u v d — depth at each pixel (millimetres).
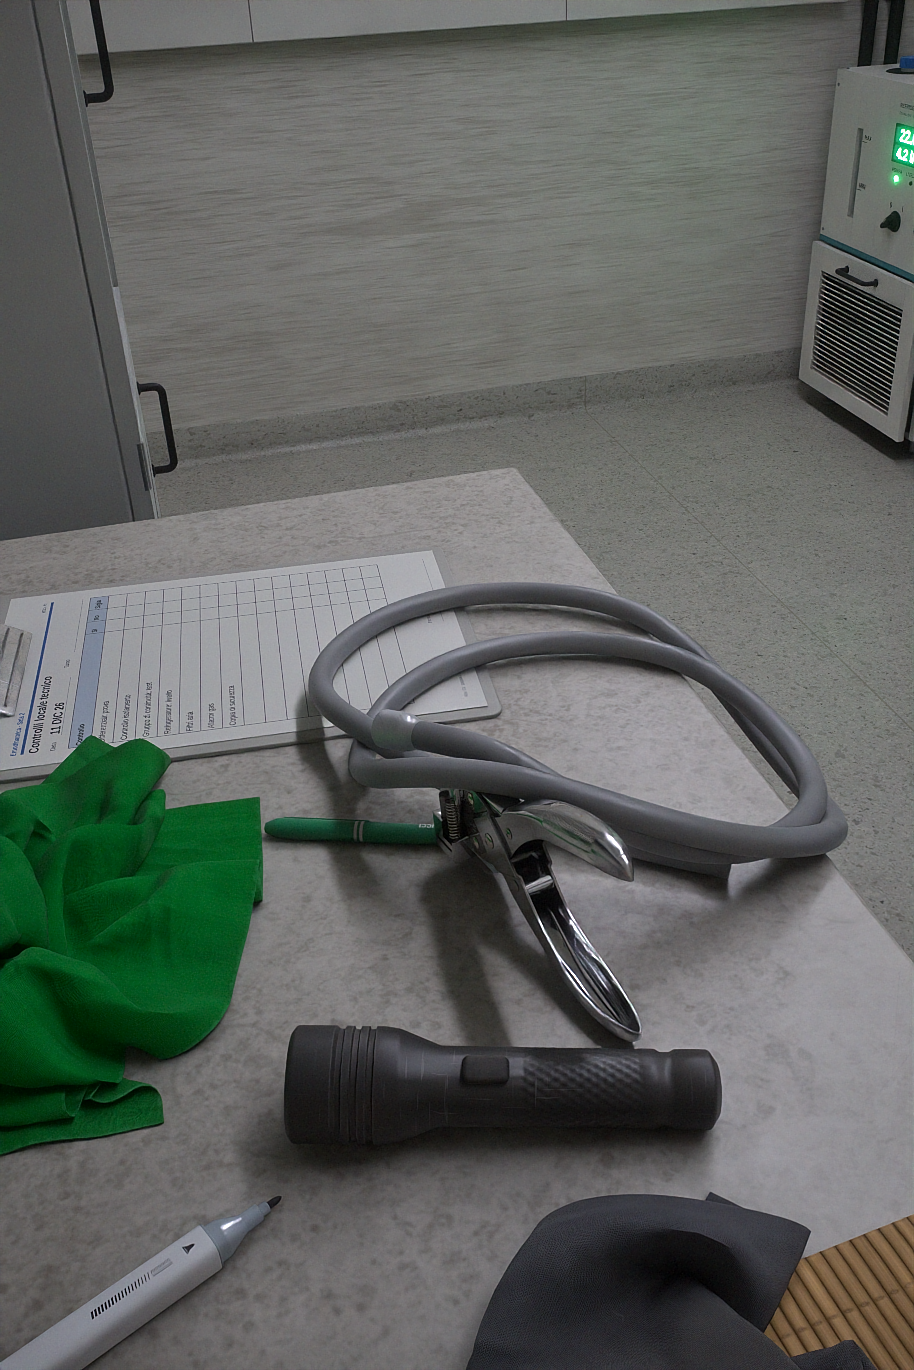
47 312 1060
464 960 575
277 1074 524
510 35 3063
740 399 3650
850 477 3157
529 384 3536
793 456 3283
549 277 3397
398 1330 429
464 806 615
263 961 579
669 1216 419
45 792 690
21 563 937
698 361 3640
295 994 561
